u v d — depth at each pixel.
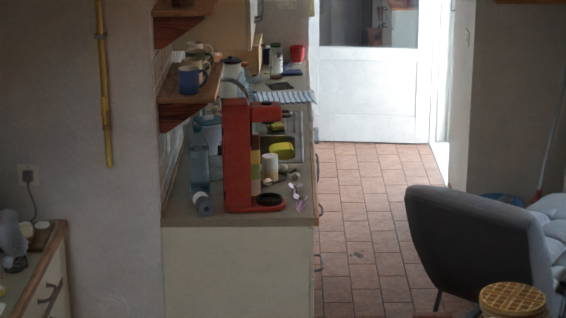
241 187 3.860
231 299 3.959
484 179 5.865
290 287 3.940
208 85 3.879
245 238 3.871
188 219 3.846
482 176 5.859
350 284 5.328
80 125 3.723
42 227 3.715
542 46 5.599
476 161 5.828
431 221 4.155
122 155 3.761
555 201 4.996
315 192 4.086
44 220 3.837
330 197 6.483
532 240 3.864
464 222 4.030
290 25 6.075
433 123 7.431
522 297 2.689
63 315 3.853
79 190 3.809
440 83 7.366
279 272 3.918
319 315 5.006
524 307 2.638
